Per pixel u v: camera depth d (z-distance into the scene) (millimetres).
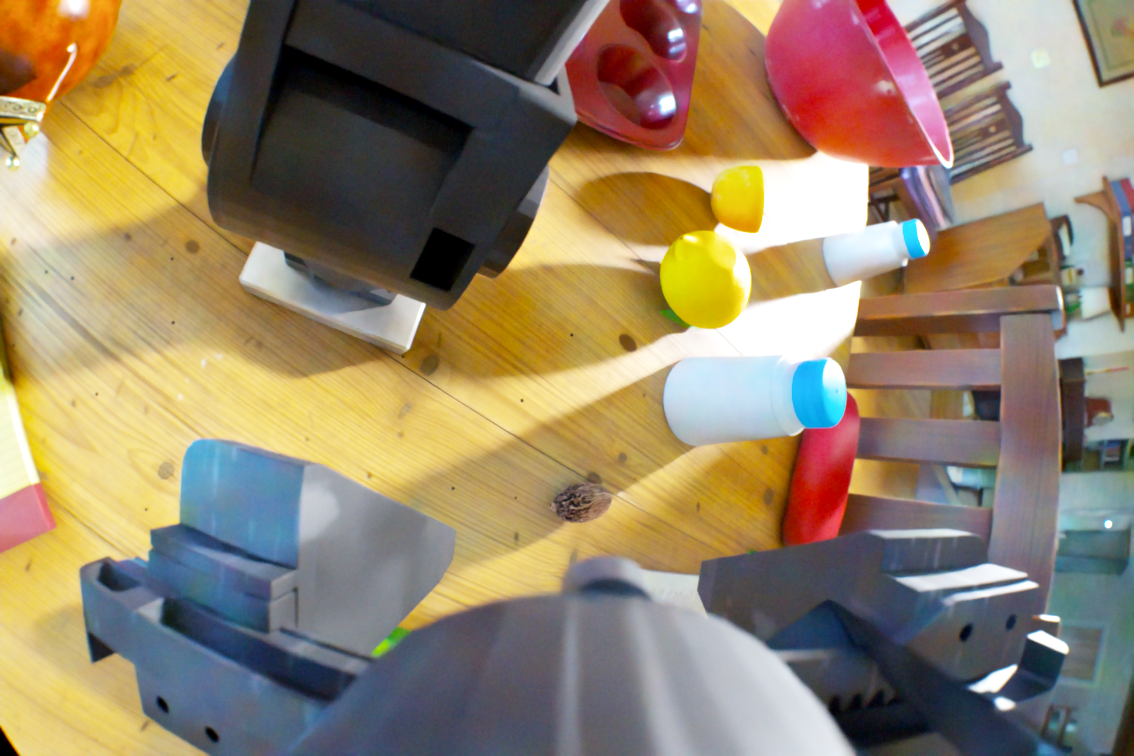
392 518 93
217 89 67
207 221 167
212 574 53
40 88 85
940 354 446
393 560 94
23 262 111
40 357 116
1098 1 749
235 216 77
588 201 287
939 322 471
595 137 297
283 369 184
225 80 67
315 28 54
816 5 322
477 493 227
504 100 69
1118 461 2440
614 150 305
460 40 63
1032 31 1087
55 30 78
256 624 52
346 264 93
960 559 61
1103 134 1166
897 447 424
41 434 113
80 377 128
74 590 111
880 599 59
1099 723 2377
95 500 126
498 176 79
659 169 326
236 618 52
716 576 118
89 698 100
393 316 198
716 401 265
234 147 65
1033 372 340
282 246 88
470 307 237
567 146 283
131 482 138
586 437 266
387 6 57
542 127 72
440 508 216
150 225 151
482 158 75
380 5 56
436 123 79
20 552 97
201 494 62
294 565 61
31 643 88
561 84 83
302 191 75
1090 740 2336
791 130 459
